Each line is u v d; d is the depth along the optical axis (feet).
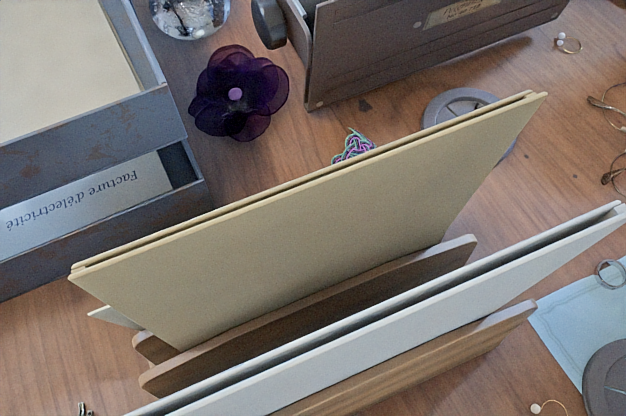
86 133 1.024
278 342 1.156
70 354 1.310
